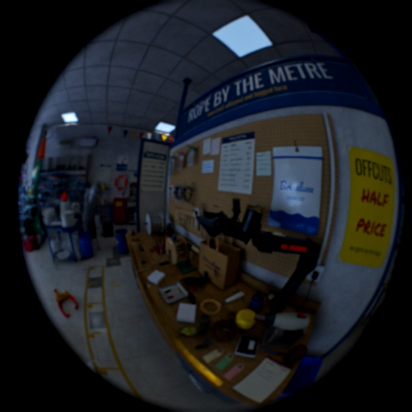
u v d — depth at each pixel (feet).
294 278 1.284
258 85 2.186
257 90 2.241
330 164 1.278
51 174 4.499
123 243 7.309
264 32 1.217
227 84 2.928
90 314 1.814
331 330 0.725
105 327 1.784
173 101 6.963
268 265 2.170
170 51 2.615
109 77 2.697
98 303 2.636
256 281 2.309
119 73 2.833
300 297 1.564
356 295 0.604
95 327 1.442
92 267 4.555
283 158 1.776
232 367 0.658
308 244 1.177
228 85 2.903
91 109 4.513
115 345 1.322
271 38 1.412
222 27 1.381
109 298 3.289
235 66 3.715
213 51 2.844
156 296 1.865
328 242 1.328
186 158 4.312
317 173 1.353
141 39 1.288
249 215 1.308
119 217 12.943
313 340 0.962
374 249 0.527
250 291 2.255
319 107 1.219
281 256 1.981
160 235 4.923
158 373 1.037
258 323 1.402
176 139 5.059
